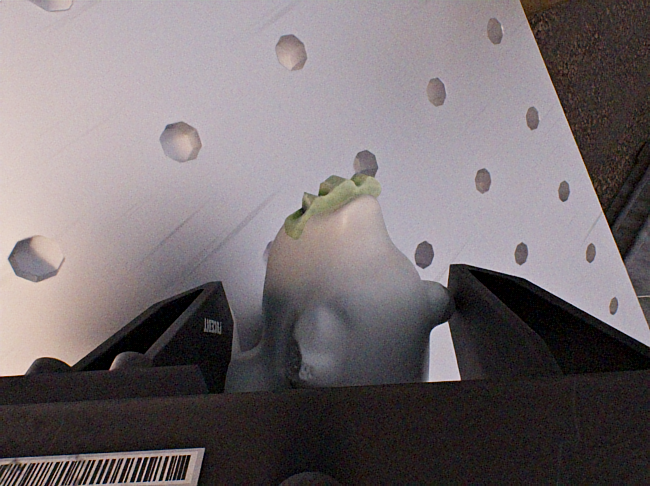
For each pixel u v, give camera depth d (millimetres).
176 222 132
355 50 163
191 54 131
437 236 192
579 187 252
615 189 1851
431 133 186
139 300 128
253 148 144
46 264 125
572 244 252
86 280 120
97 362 76
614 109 1802
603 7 1705
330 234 80
